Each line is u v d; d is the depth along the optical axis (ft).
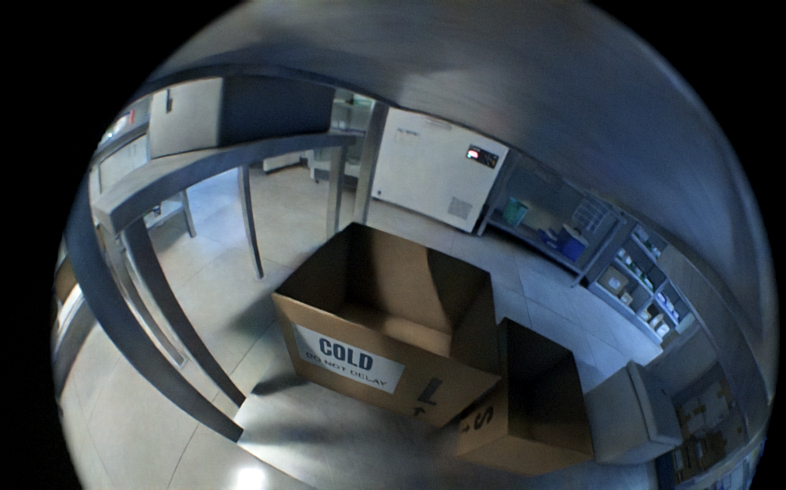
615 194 0.631
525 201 6.497
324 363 1.196
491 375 0.944
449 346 2.040
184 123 0.386
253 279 2.674
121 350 0.255
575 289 6.306
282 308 0.920
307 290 1.198
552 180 4.285
